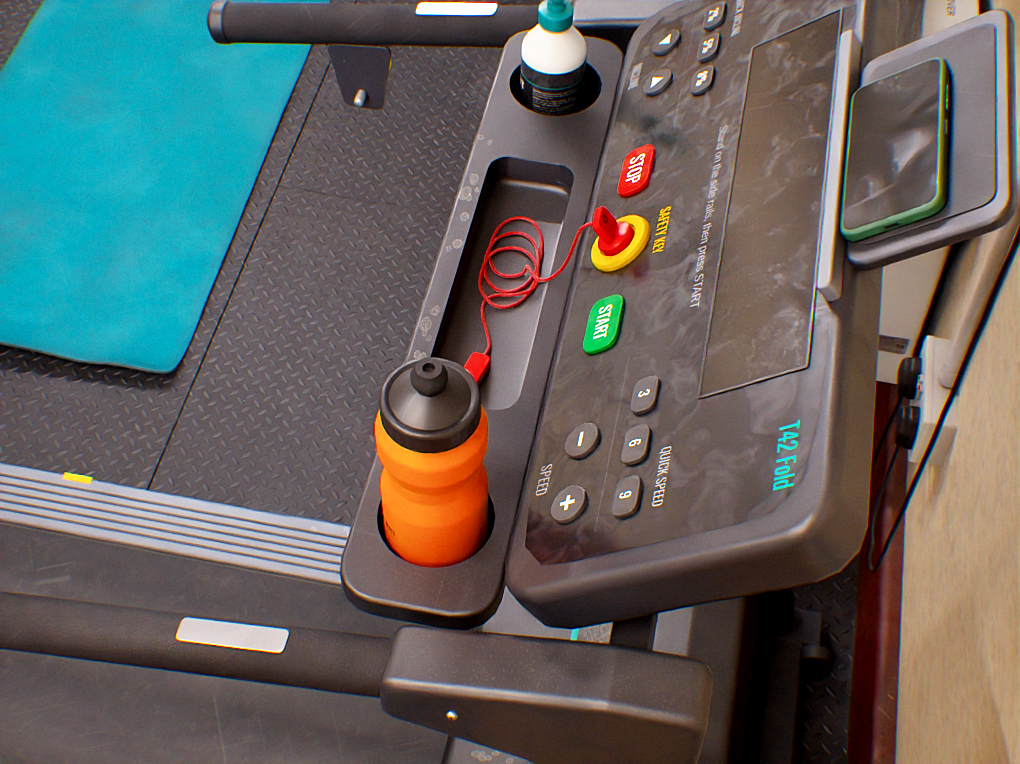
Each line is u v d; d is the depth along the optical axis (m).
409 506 0.974
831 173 0.997
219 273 2.644
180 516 2.146
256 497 2.344
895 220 0.934
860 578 2.225
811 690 2.140
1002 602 1.448
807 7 1.169
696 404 0.959
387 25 1.435
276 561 2.100
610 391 1.024
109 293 2.603
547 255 1.236
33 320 2.560
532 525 0.988
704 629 1.938
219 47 3.026
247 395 2.472
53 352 2.479
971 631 1.563
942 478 1.867
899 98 1.005
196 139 2.853
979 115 0.958
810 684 2.145
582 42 1.288
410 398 0.917
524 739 0.970
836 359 0.906
